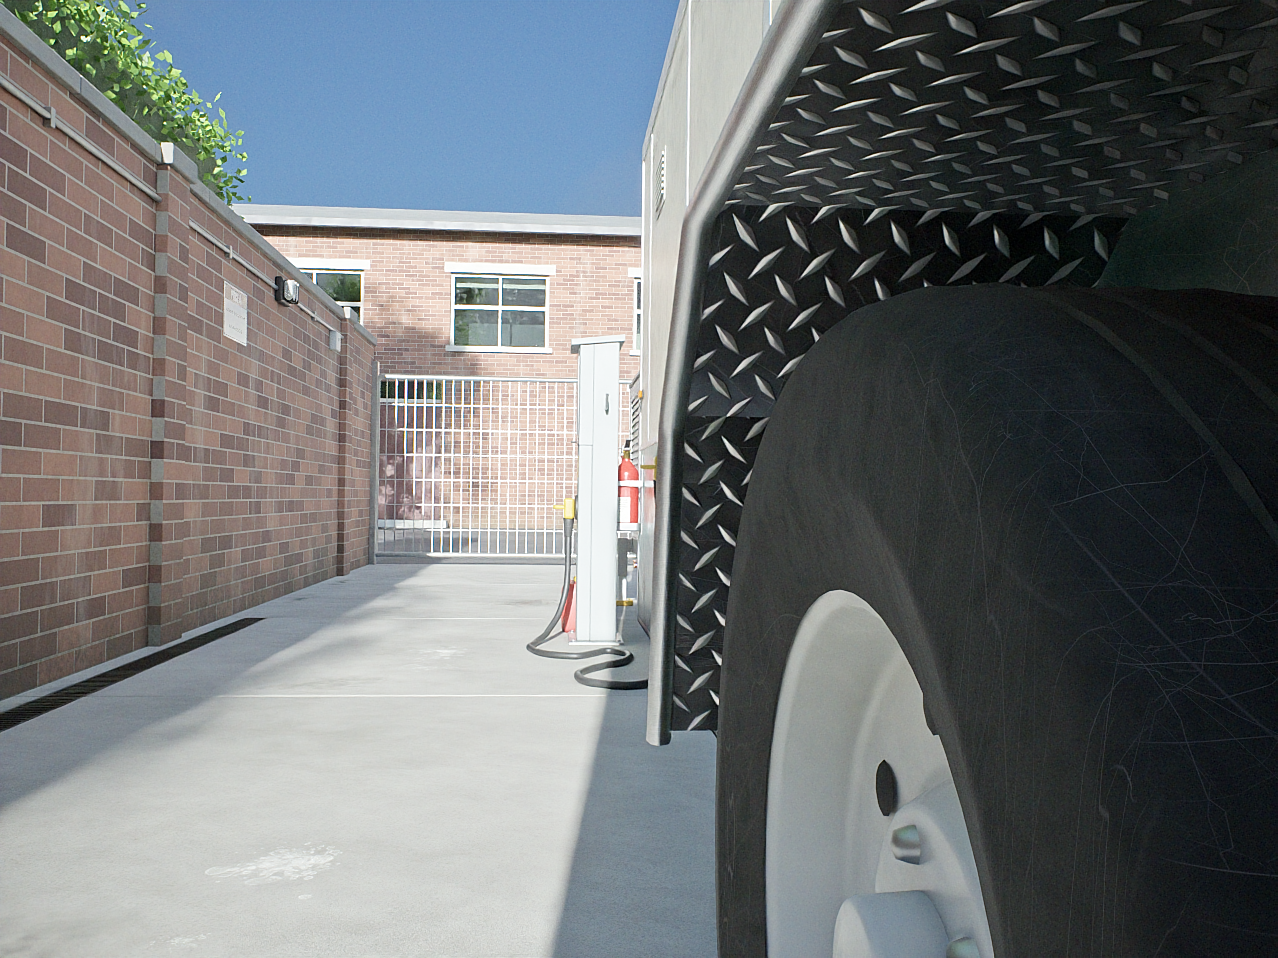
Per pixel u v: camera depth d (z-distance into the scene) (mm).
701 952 1294
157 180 3793
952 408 337
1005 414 313
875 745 628
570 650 3812
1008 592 287
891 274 746
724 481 860
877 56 462
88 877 1518
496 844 1684
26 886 1480
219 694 2899
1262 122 536
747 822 703
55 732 2420
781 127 552
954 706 311
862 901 496
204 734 2420
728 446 853
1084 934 242
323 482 6614
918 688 561
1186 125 541
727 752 726
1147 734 236
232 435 4731
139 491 3678
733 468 858
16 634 2846
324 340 6586
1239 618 243
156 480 3781
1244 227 599
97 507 3341
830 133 560
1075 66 470
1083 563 265
